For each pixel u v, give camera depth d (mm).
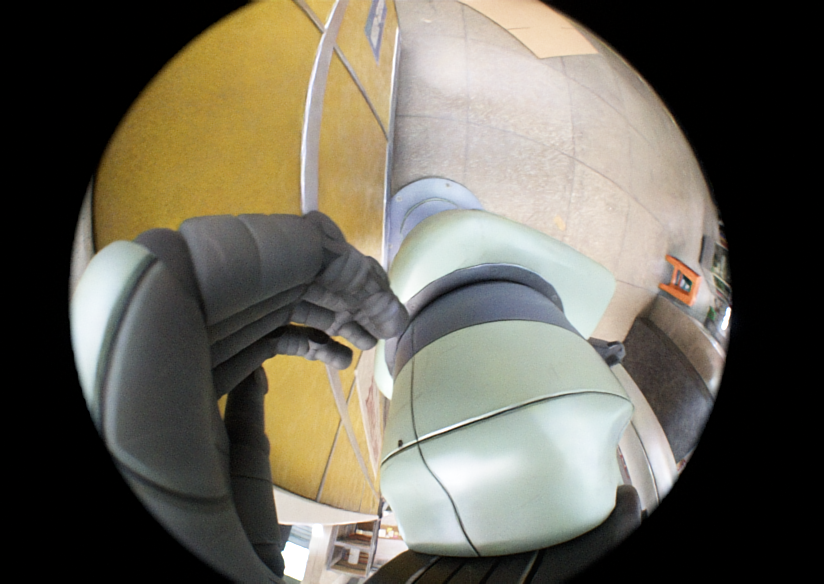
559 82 353
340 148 220
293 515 96
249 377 68
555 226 761
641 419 59
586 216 698
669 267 611
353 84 185
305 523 109
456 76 486
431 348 92
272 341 74
